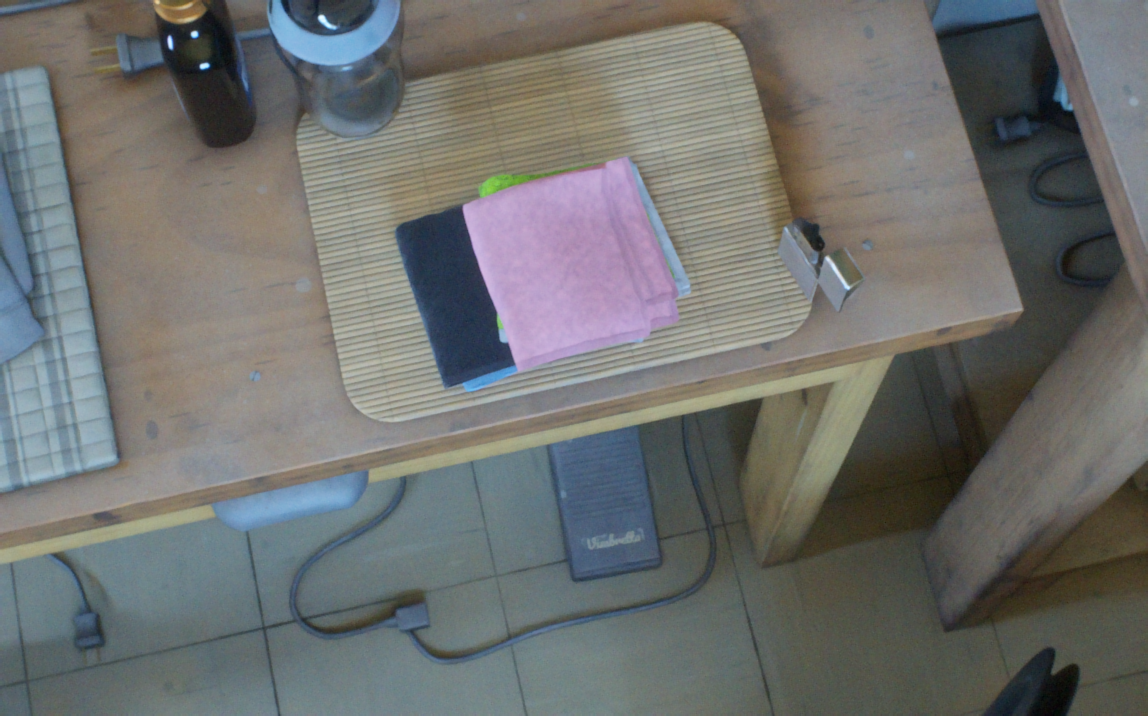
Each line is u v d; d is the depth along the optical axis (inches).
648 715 70.66
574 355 43.33
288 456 42.69
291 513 45.71
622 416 47.67
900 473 73.74
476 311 42.91
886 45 46.13
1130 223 40.72
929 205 44.76
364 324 43.55
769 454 64.54
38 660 71.23
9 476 42.02
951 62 70.72
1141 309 45.34
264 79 45.76
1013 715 59.99
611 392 43.22
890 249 44.39
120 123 45.36
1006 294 44.04
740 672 71.20
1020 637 71.68
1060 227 68.57
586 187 43.18
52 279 43.55
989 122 69.92
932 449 74.06
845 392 52.63
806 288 43.49
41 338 43.08
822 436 56.42
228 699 70.79
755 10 46.42
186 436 42.84
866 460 73.91
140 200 44.71
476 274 43.20
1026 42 71.00
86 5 46.39
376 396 42.99
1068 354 51.16
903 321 43.81
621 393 43.21
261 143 45.20
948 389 69.43
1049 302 67.63
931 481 73.64
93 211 44.62
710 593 72.17
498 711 70.69
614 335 42.44
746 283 43.92
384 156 44.93
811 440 56.76
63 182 44.38
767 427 63.79
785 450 61.33
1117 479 52.47
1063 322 67.38
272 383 43.25
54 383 42.73
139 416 42.98
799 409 57.49
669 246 43.77
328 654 71.35
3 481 42.00
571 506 71.37
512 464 73.79
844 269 41.02
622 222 43.44
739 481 72.57
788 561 72.26
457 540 72.80
